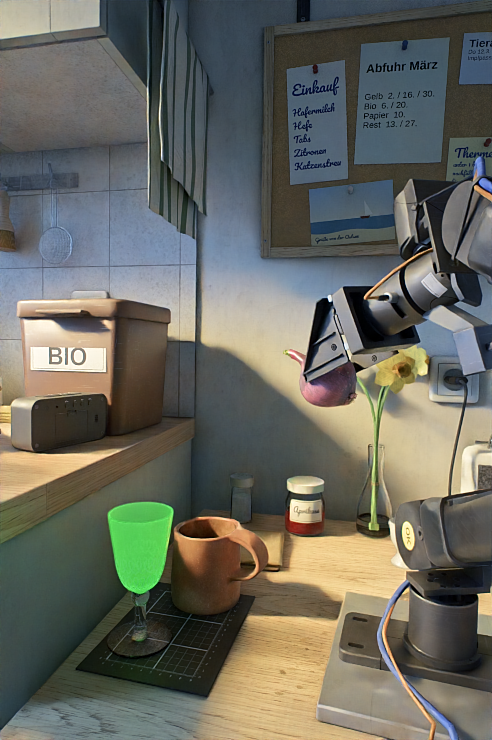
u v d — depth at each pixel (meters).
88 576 0.589
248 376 0.944
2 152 1.020
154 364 0.846
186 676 0.455
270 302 0.929
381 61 0.862
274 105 0.904
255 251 0.931
